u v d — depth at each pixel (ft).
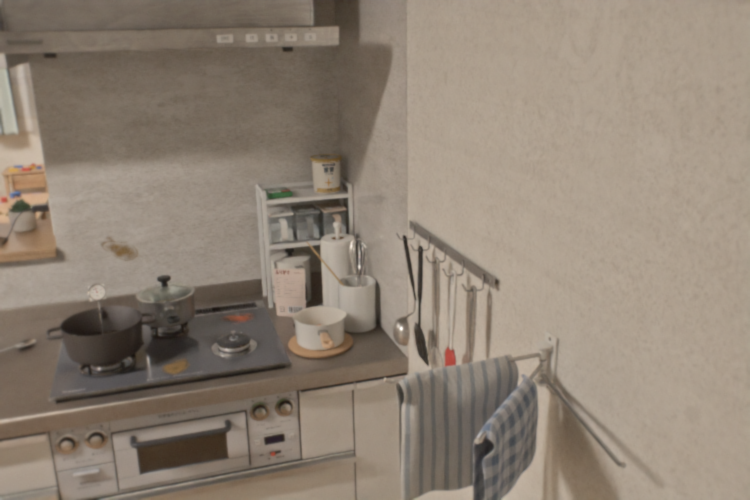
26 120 23.750
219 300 7.838
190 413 5.989
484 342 4.819
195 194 7.542
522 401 3.610
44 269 7.290
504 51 4.135
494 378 3.820
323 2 7.403
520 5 3.911
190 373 6.109
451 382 3.759
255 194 7.735
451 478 3.905
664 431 3.133
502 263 4.443
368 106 6.698
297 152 7.749
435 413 3.781
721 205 2.680
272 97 7.509
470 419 3.838
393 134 6.108
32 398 5.815
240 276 7.935
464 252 4.977
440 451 3.851
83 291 7.466
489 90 4.364
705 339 2.834
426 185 5.529
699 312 2.850
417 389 3.692
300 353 6.468
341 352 6.496
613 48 3.189
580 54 3.430
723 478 2.821
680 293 2.943
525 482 4.460
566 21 3.512
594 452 3.680
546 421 4.124
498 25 4.170
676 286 2.962
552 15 3.624
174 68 7.142
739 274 2.633
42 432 5.618
